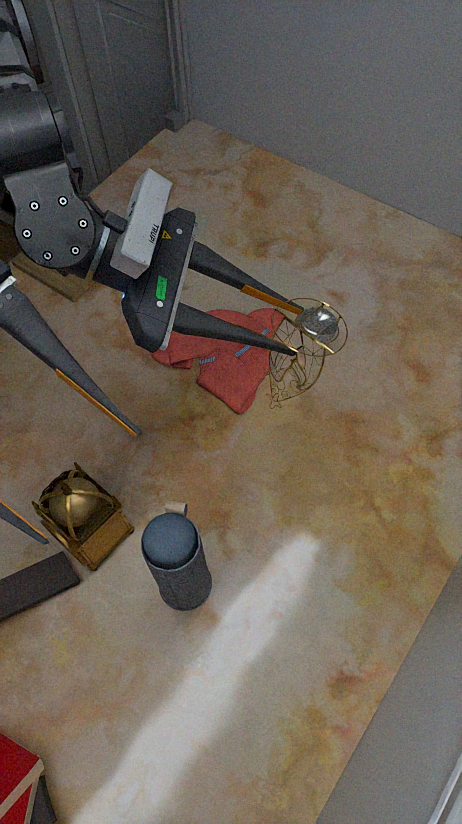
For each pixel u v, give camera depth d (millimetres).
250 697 728
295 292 1025
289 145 1155
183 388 937
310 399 924
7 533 830
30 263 1048
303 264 1054
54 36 1363
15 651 757
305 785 683
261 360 956
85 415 917
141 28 1285
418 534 820
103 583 796
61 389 940
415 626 763
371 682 733
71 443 895
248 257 1064
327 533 823
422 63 894
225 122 1208
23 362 965
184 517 637
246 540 820
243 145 1206
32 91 520
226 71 1115
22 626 771
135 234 487
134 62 1369
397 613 771
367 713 717
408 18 859
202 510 842
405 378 939
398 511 836
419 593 783
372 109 996
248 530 827
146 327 530
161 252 558
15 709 726
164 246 561
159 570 626
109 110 1536
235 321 994
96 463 879
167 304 543
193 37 1103
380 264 1051
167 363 957
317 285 1031
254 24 1010
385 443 886
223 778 688
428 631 692
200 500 849
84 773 693
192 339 964
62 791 685
